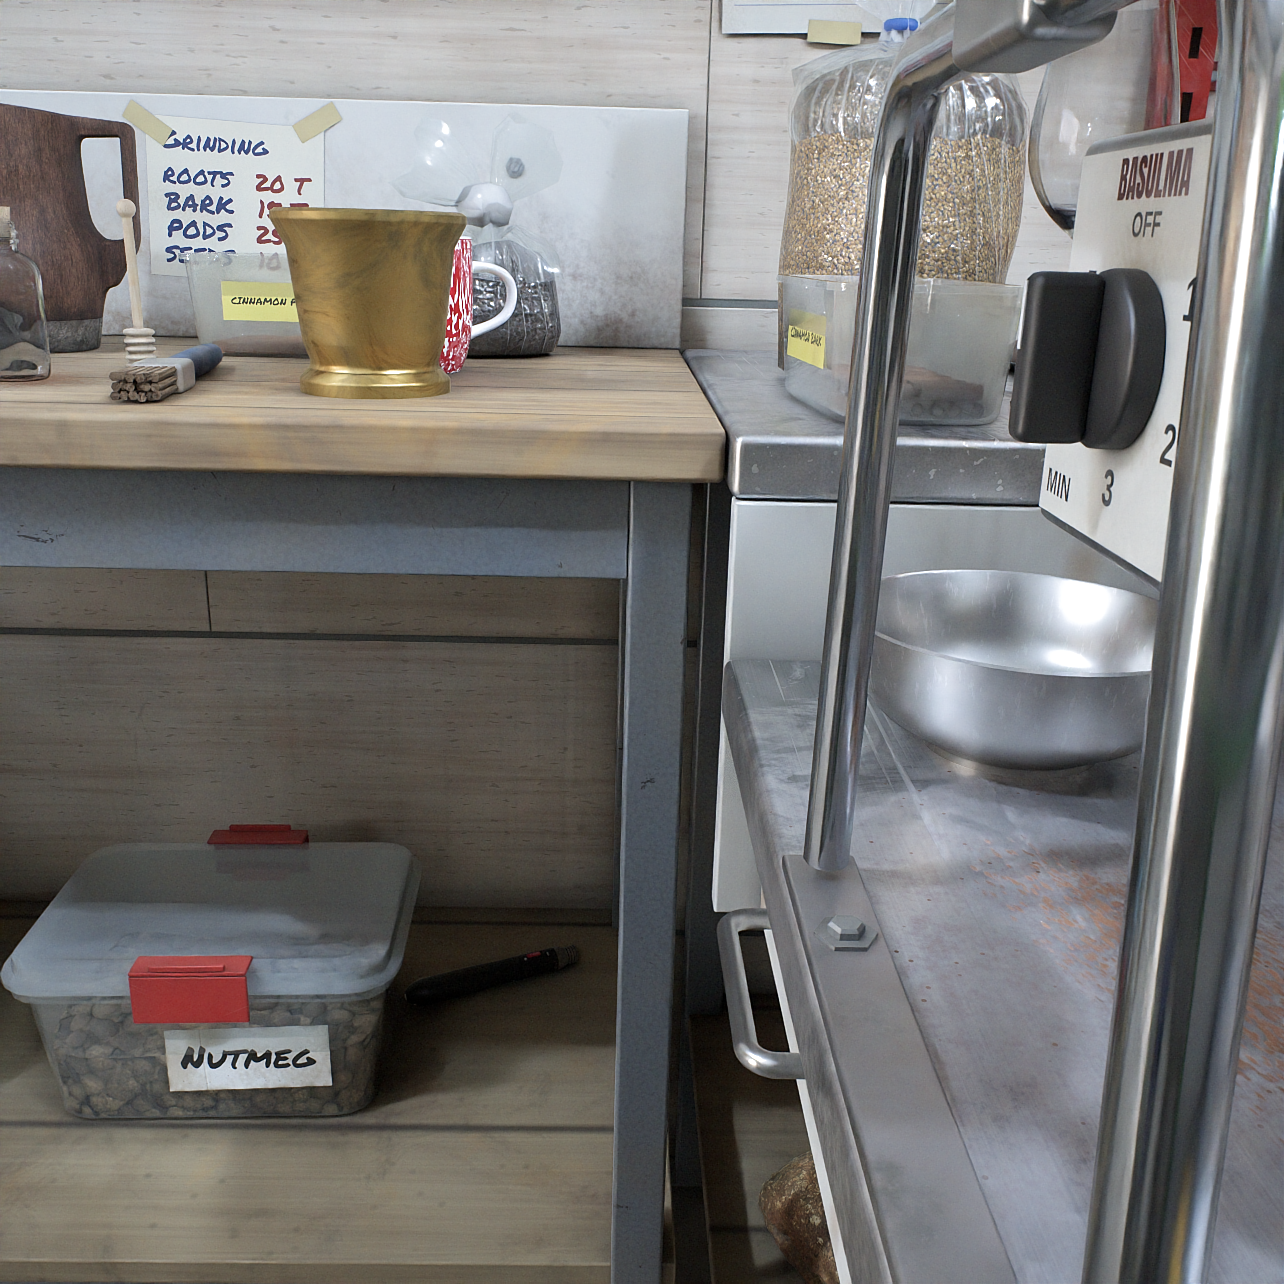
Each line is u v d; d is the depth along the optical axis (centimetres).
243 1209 88.6
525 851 127.8
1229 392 14.2
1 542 68.2
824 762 40.2
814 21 103.9
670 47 104.7
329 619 119.7
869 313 34.4
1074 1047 34.6
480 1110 99.3
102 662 120.7
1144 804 15.7
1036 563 65.2
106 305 108.4
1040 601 60.6
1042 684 47.0
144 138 104.3
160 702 122.1
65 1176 91.3
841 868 41.8
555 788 125.7
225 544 68.5
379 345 71.8
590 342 110.1
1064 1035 35.1
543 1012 112.1
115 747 123.5
